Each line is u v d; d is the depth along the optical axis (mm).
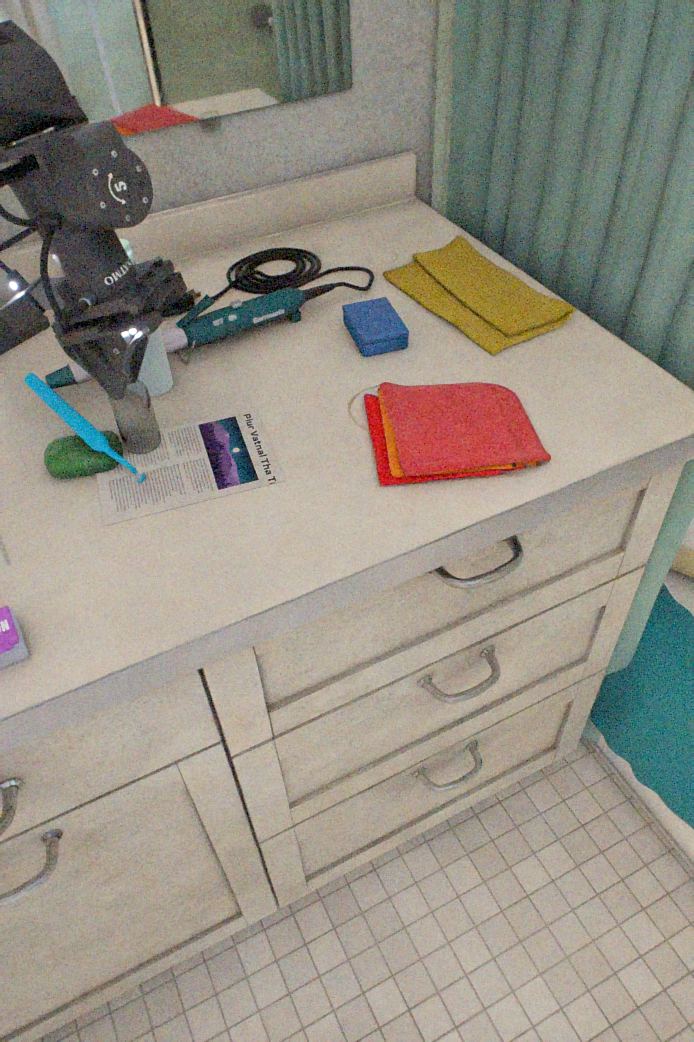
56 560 683
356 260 1052
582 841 1329
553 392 822
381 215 1149
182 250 1069
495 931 1235
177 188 1029
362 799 1041
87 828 767
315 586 648
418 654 847
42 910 851
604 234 909
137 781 755
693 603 1590
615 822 1349
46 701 580
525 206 1011
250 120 1015
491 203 1070
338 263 1049
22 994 968
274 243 1100
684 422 777
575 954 1207
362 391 840
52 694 585
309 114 1045
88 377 843
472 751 1082
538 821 1357
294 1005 1176
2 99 539
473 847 1330
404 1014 1161
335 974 1203
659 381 828
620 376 837
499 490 720
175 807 837
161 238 1045
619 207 858
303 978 1201
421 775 1059
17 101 547
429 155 1169
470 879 1293
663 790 1218
